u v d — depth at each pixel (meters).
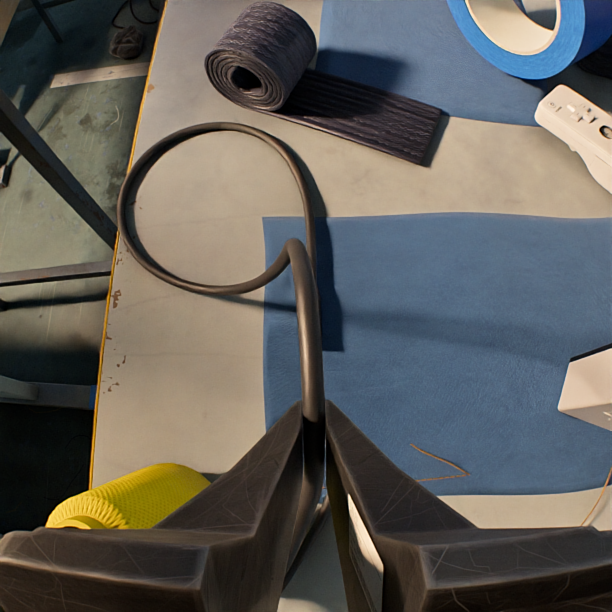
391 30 0.317
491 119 0.283
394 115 0.288
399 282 0.255
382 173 0.281
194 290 0.261
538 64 0.260
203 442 0.245
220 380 0.255
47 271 0.944
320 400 0.111
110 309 0.276
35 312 1.127
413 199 0.273
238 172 0.293
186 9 0.352
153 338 0.267
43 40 1.470
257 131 0.295
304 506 0.121
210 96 0.316
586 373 0.199
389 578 0.057
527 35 0.277
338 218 0.272
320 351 0.114
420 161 0.275
